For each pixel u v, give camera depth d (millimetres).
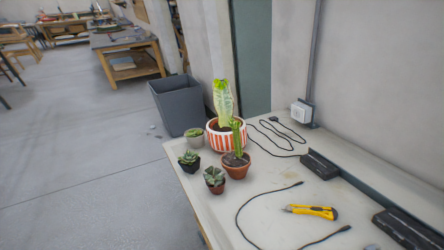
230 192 887
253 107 2694
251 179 934
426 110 772
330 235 711
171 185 2048
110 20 6530
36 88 4601
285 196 850
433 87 735
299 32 1122
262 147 1094
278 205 820
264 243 712
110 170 2303
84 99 3926
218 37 2137
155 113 3262
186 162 963
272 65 1394
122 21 6476
